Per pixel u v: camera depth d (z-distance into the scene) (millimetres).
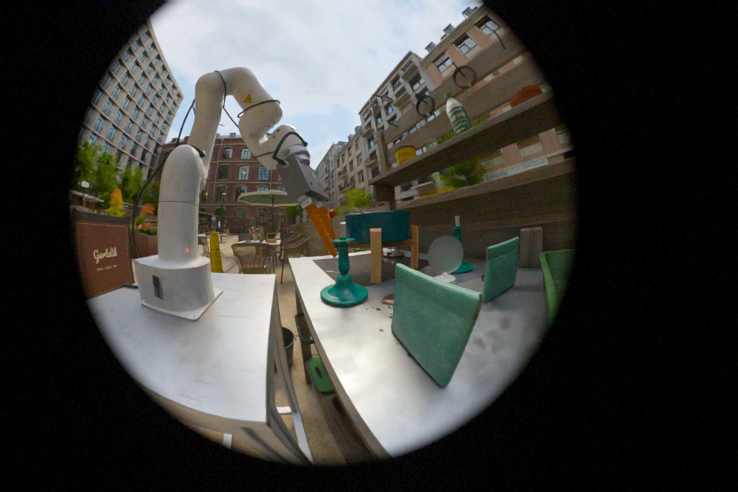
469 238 389
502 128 181
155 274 117
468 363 51
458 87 323
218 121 318
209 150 311
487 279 134
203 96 206
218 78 205
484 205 336
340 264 286
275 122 321
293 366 684
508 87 147
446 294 81
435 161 455
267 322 168
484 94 250
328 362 114
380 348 122
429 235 580
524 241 152
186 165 178
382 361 101
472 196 384
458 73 316
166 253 145
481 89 253
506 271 123
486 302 126
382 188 794
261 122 300
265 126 314
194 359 65
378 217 374
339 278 283
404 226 375
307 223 4241
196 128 277
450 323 68
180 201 171
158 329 74
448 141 338
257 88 268
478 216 359
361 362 105
